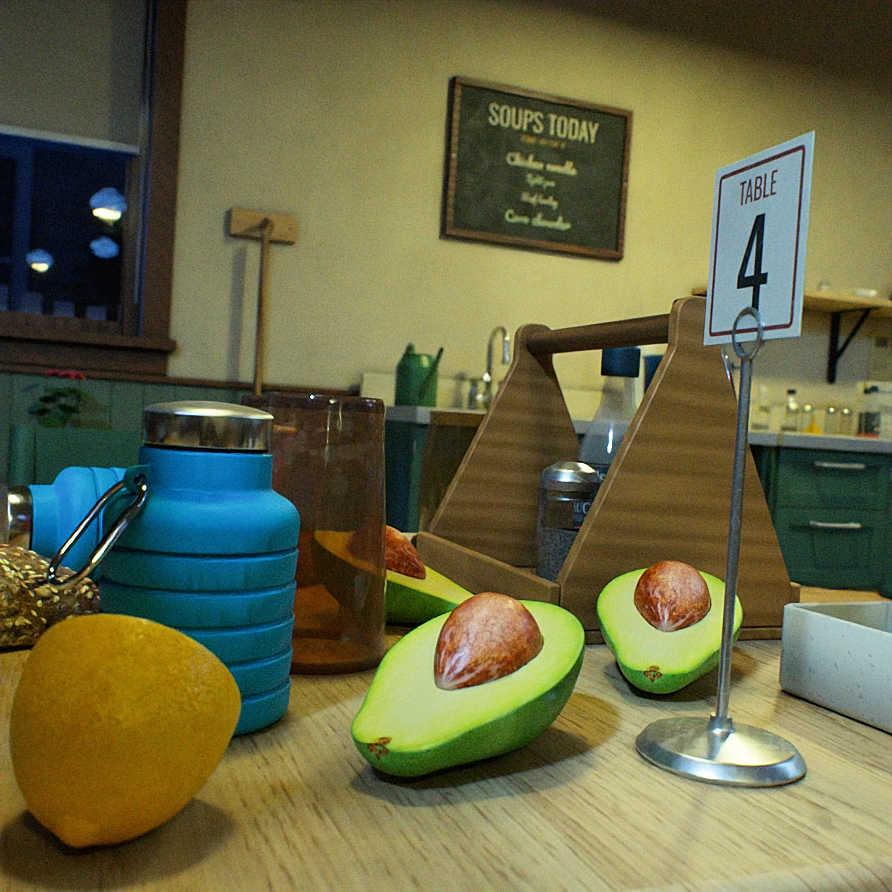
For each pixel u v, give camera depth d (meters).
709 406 0.567
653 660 0.439
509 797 0.316
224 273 2.931
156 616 0.343
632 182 3.417
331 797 0.306
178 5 2.831
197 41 2.868
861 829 0.308
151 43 2.919
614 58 3.366
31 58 2.774
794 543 3.039
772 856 0.284
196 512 0.344
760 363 3.653
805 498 3.037
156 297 2.851
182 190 2.875
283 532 0.363
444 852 0.272
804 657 0.456
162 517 0.342
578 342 0.685
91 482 0.611
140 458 0.364
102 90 2.844
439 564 0.699
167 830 0.275
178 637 0.267
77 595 0.493
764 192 0.358
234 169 2.925
